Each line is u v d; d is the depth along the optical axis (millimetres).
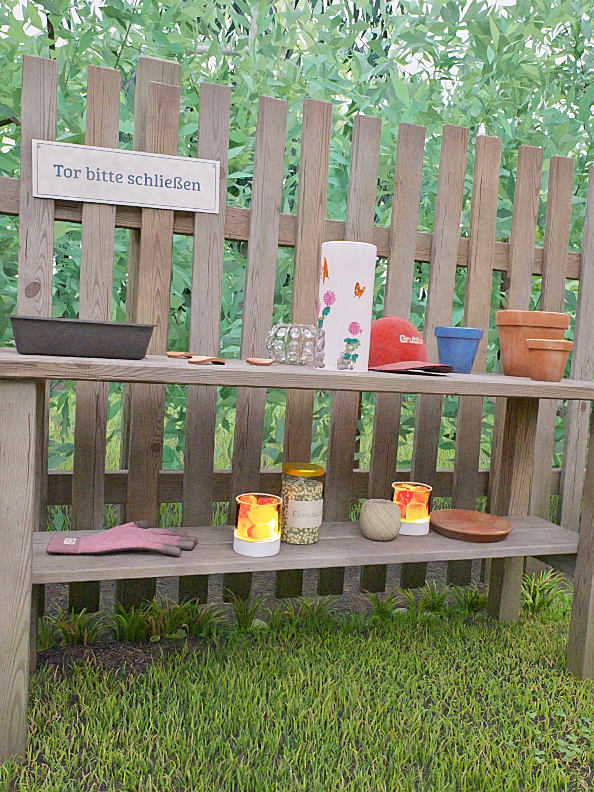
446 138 1559
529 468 1577
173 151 1362
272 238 1449
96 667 1280
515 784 993
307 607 1539
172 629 1426
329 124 1463
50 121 1282
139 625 1411
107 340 1032
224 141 1392
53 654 1323
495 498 1720
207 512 1467
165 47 2391
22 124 1266
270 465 3416
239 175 2088
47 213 1297
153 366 972
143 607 1440
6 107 1992
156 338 1390
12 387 925
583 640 1330
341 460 1561
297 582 1558
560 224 1699
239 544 1161
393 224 1546
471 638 1498
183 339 1945
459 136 1570
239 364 1150
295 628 1465
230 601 1501
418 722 1137
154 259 1372
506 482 1582
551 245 1696
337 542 1268
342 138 1977
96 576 1047
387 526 1276
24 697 974
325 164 1470
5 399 924
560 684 1328
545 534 1422
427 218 2565
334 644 1421
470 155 2072
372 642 1469
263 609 1514
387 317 1291
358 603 1684
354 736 1098
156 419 1407
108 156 1318
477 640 1481
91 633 1386
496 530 1406
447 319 1614
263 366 1133
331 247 1124
